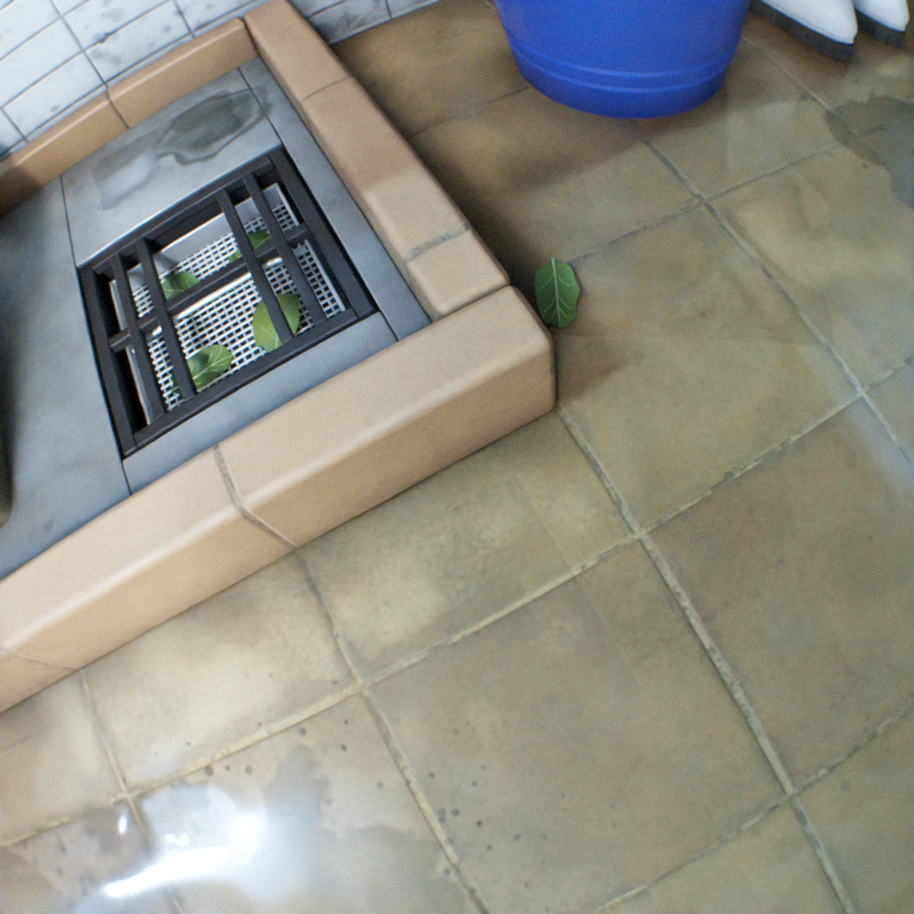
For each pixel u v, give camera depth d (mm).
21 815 444
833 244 507
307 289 499
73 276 549
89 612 407
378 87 637
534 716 427
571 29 483
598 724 419
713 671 419
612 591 446
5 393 518
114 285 570
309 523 455
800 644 414
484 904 389
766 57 591
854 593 419
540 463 482
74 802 444
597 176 558
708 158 552
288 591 477
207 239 584
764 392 475
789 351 482
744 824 382
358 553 479
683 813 391
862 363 470
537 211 553
